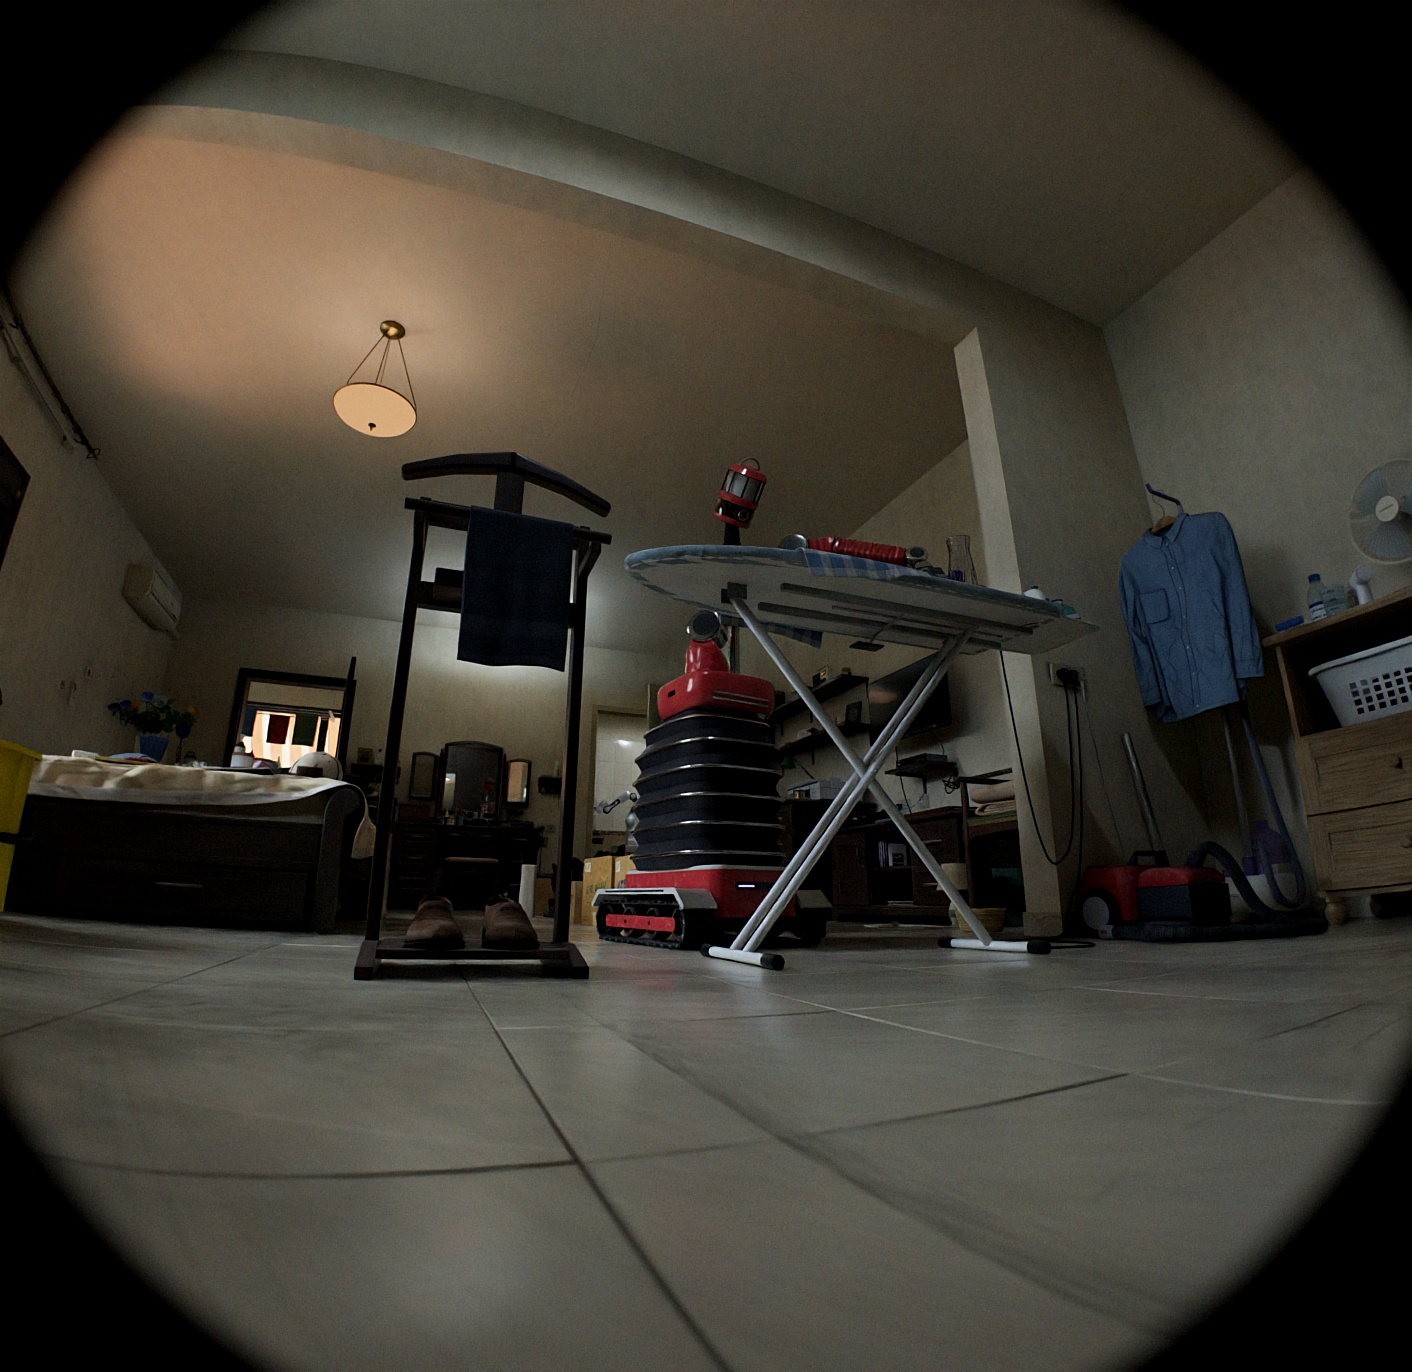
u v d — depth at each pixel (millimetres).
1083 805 2377
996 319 2969
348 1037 612
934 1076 506
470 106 2238
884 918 4422
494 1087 472
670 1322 196
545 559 1360
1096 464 2945
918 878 3619
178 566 5848
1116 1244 228
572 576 6122
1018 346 2972
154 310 3124
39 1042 449
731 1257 240
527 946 1217
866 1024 740
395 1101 425
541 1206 282
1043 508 2719
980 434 2823
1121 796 2460
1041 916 2278
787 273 2667
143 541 5346
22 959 875
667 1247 248
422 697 7028
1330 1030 527
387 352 3337
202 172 2447
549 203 2362
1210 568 2337
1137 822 2458
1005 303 3034
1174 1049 538
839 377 3749
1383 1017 531
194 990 807
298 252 2895
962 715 4045
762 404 3971
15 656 3659
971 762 3935
